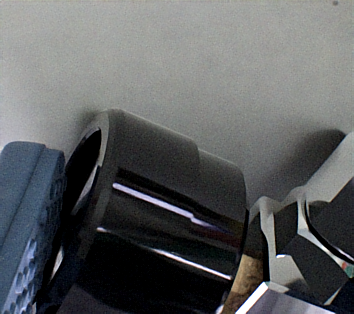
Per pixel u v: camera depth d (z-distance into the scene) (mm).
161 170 146
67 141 178
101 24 161
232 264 145
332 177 149
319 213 148
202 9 155
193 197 145
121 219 140
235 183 154
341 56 157
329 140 168
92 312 142
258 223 163
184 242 142
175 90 167
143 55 163
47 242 151
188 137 159
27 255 135
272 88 163
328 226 148
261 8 154
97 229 138
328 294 151
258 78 162
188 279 143
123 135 147
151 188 143
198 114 169
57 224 161
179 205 144
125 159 144
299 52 158
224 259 145
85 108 173
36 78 170
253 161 174
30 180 149
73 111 174
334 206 146
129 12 158
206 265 144
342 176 145
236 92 165
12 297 127
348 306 155
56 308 141
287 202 159
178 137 156
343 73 159
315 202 151
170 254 141
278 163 173
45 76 170
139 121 154
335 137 167
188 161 150
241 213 149
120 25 160
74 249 139
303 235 150
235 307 158
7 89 173
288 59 159
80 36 163
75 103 172
